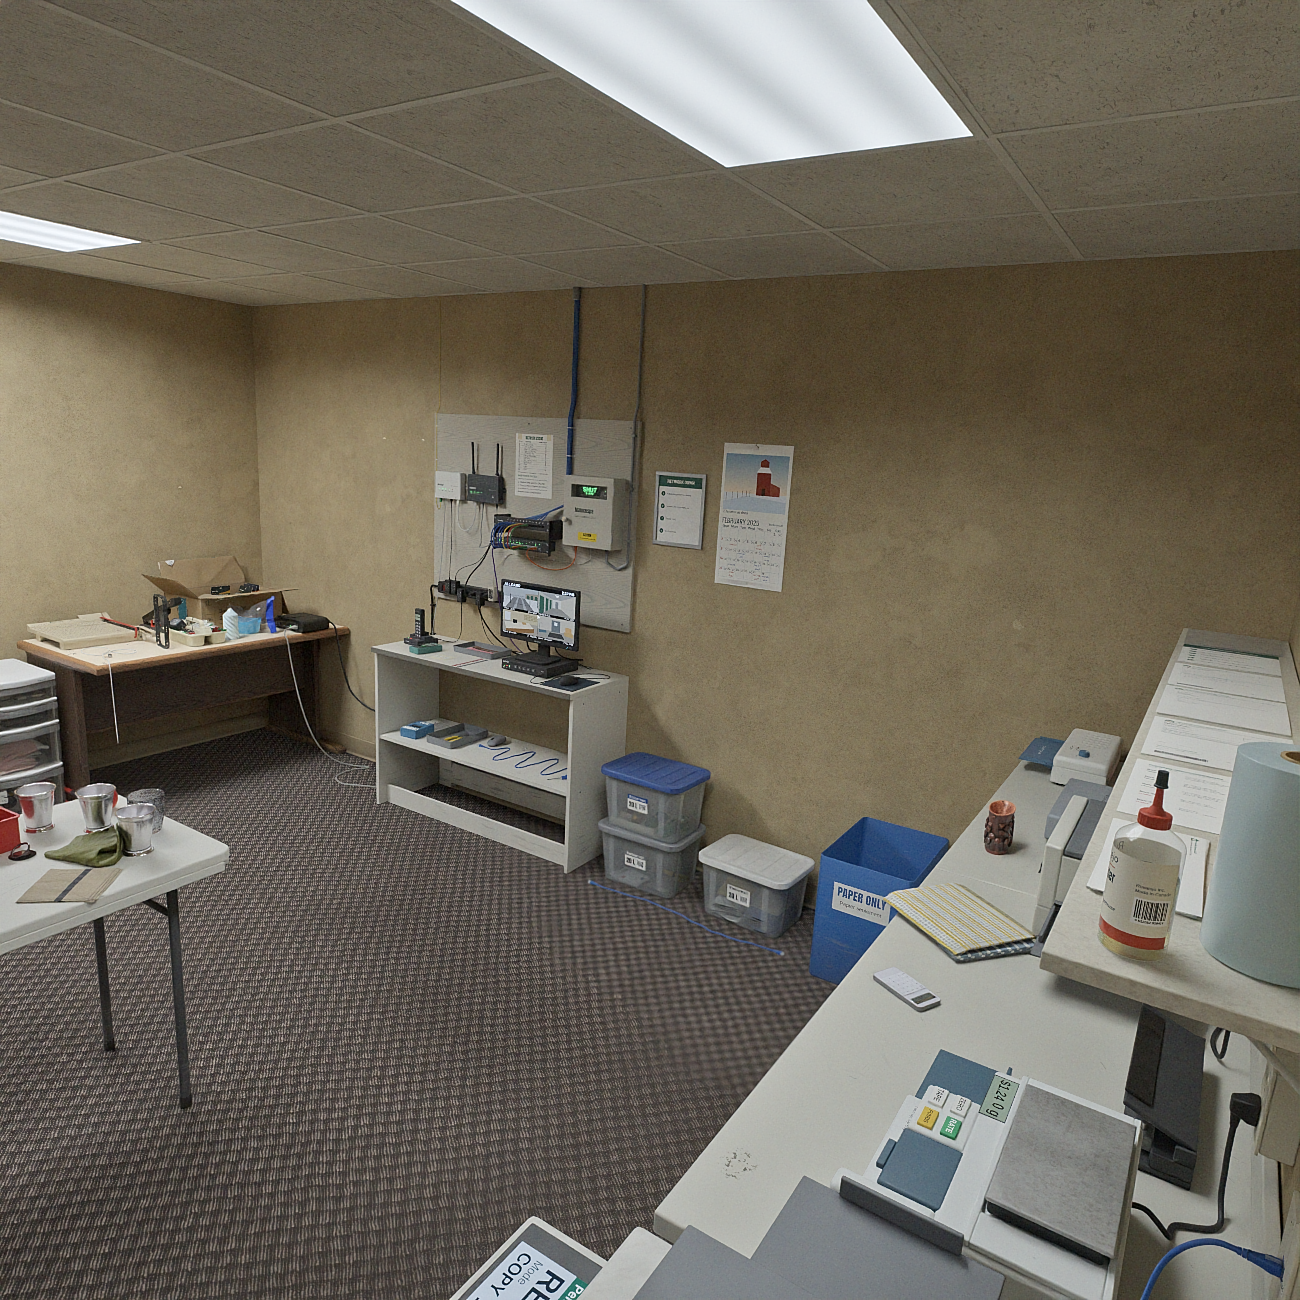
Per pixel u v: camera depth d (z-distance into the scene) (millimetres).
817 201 2350
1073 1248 929
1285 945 805
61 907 1979
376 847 4005
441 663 4051
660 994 3046
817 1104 1307
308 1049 2676
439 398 4371
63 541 4419
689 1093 2584
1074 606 2989
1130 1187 1018
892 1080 1367
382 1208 2142
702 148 1978
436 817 4332
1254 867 815
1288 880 796
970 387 3059
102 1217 2074
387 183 2416
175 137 2126
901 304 3139
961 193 2211
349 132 2020
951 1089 1307
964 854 2179
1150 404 2784
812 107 1711
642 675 3979
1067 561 2979
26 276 4108
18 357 4133
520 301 4023
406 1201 2165
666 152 2031
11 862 2163
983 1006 1568
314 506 5005
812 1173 1181
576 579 4070
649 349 3706
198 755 4987
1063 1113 1097
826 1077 1365
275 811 4319
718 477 3626
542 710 4328
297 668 5147
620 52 1520
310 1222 2093
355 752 5136
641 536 3869
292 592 5230
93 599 4580
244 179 2456
